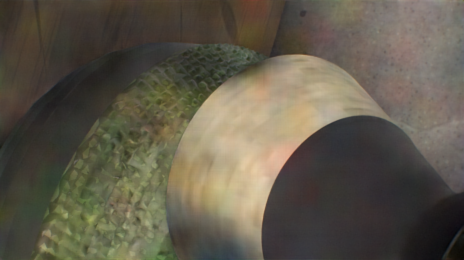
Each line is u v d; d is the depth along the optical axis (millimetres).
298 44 573
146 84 381
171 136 367
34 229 367
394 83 543
